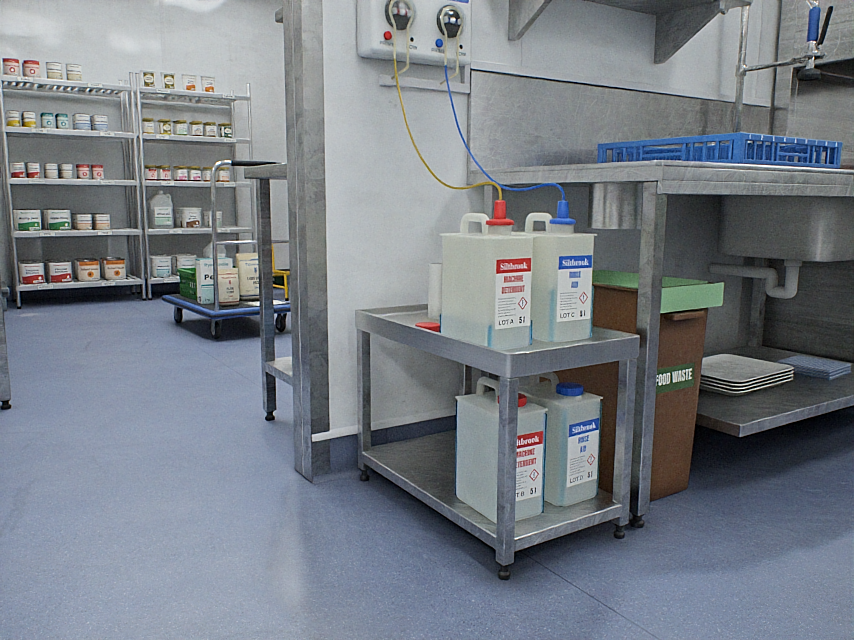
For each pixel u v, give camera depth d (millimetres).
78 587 1488
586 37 2373
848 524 1804
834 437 2470
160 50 5866
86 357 3617
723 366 2465
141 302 5516
